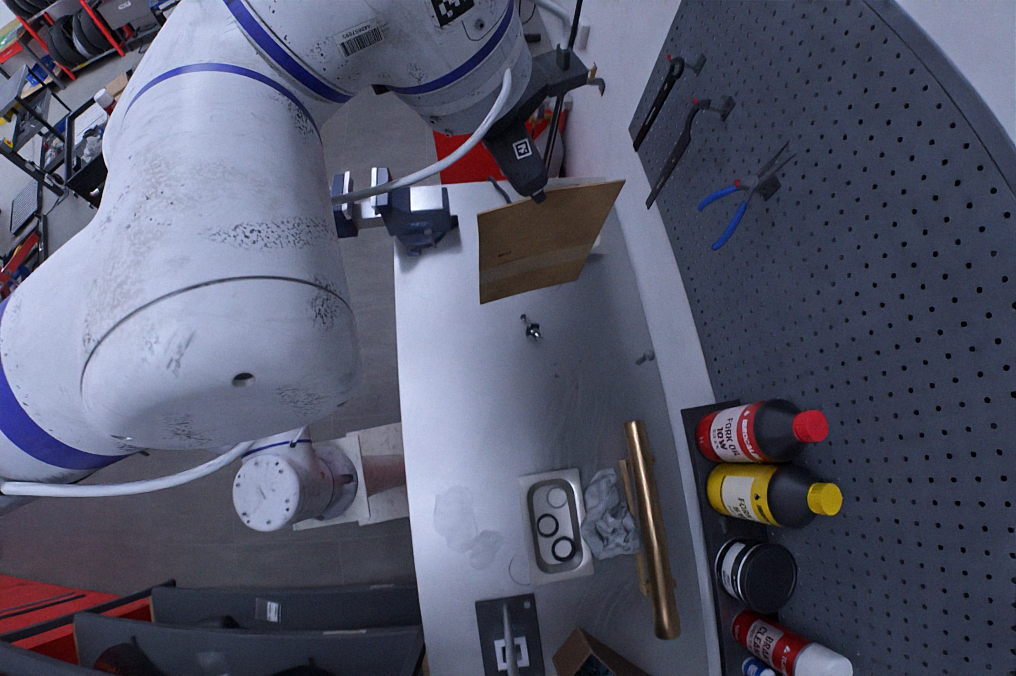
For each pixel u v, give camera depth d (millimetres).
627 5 706
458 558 739
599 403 853
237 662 851
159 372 69
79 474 113
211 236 82
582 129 1178
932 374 255
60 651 714
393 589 1332
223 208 87
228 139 95
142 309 69
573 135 1281
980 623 180
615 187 443
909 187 249
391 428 1659
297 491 615
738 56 424
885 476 311
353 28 121
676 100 604
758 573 442
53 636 725
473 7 135
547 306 912
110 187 80
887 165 266
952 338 232
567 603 726
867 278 319
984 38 137
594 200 460
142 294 70
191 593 1232
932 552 246
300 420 138
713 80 493
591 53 974
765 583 438
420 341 865
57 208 1899
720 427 503
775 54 361
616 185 440
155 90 90
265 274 90
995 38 128
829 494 343
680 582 750
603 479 767
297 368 94
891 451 305
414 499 766
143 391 69
